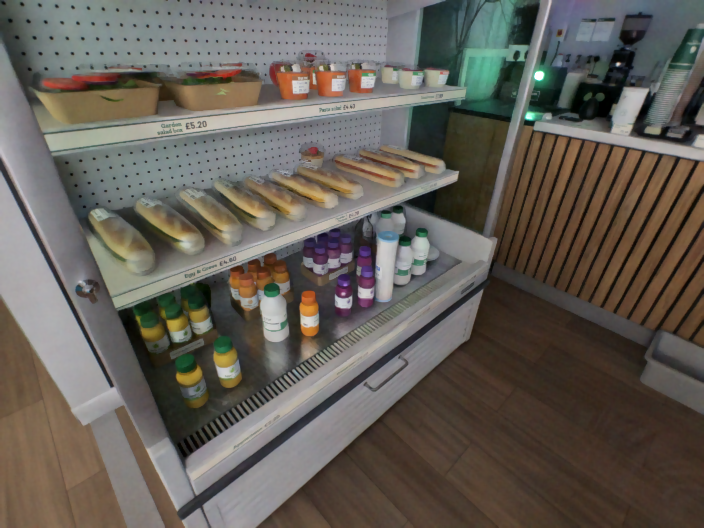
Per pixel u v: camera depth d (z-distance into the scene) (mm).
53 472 1136
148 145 942
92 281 447
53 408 1328
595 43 3532
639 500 1121
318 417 952
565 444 1273
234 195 908
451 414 1362
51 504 1059
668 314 1590
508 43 2182
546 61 3886
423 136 1972
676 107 1795
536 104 2175
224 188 950
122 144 581
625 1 3271
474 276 1317
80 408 1239
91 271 444
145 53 857
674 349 1566
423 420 1337
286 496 1010
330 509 1074
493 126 1873
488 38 2019
